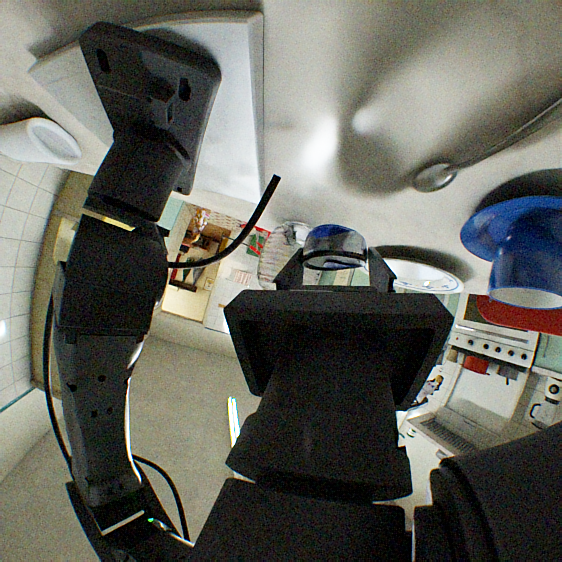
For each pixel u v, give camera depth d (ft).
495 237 0.330
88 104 0.204
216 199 0.852
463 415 3.284
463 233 0.364
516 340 1.925
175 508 2.096
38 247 1.852
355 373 0.182
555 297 0.179
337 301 0.248
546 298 0.206
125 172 0.275
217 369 9.782
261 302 0.268
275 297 0.278
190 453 3.887
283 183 0.560
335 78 0.183
